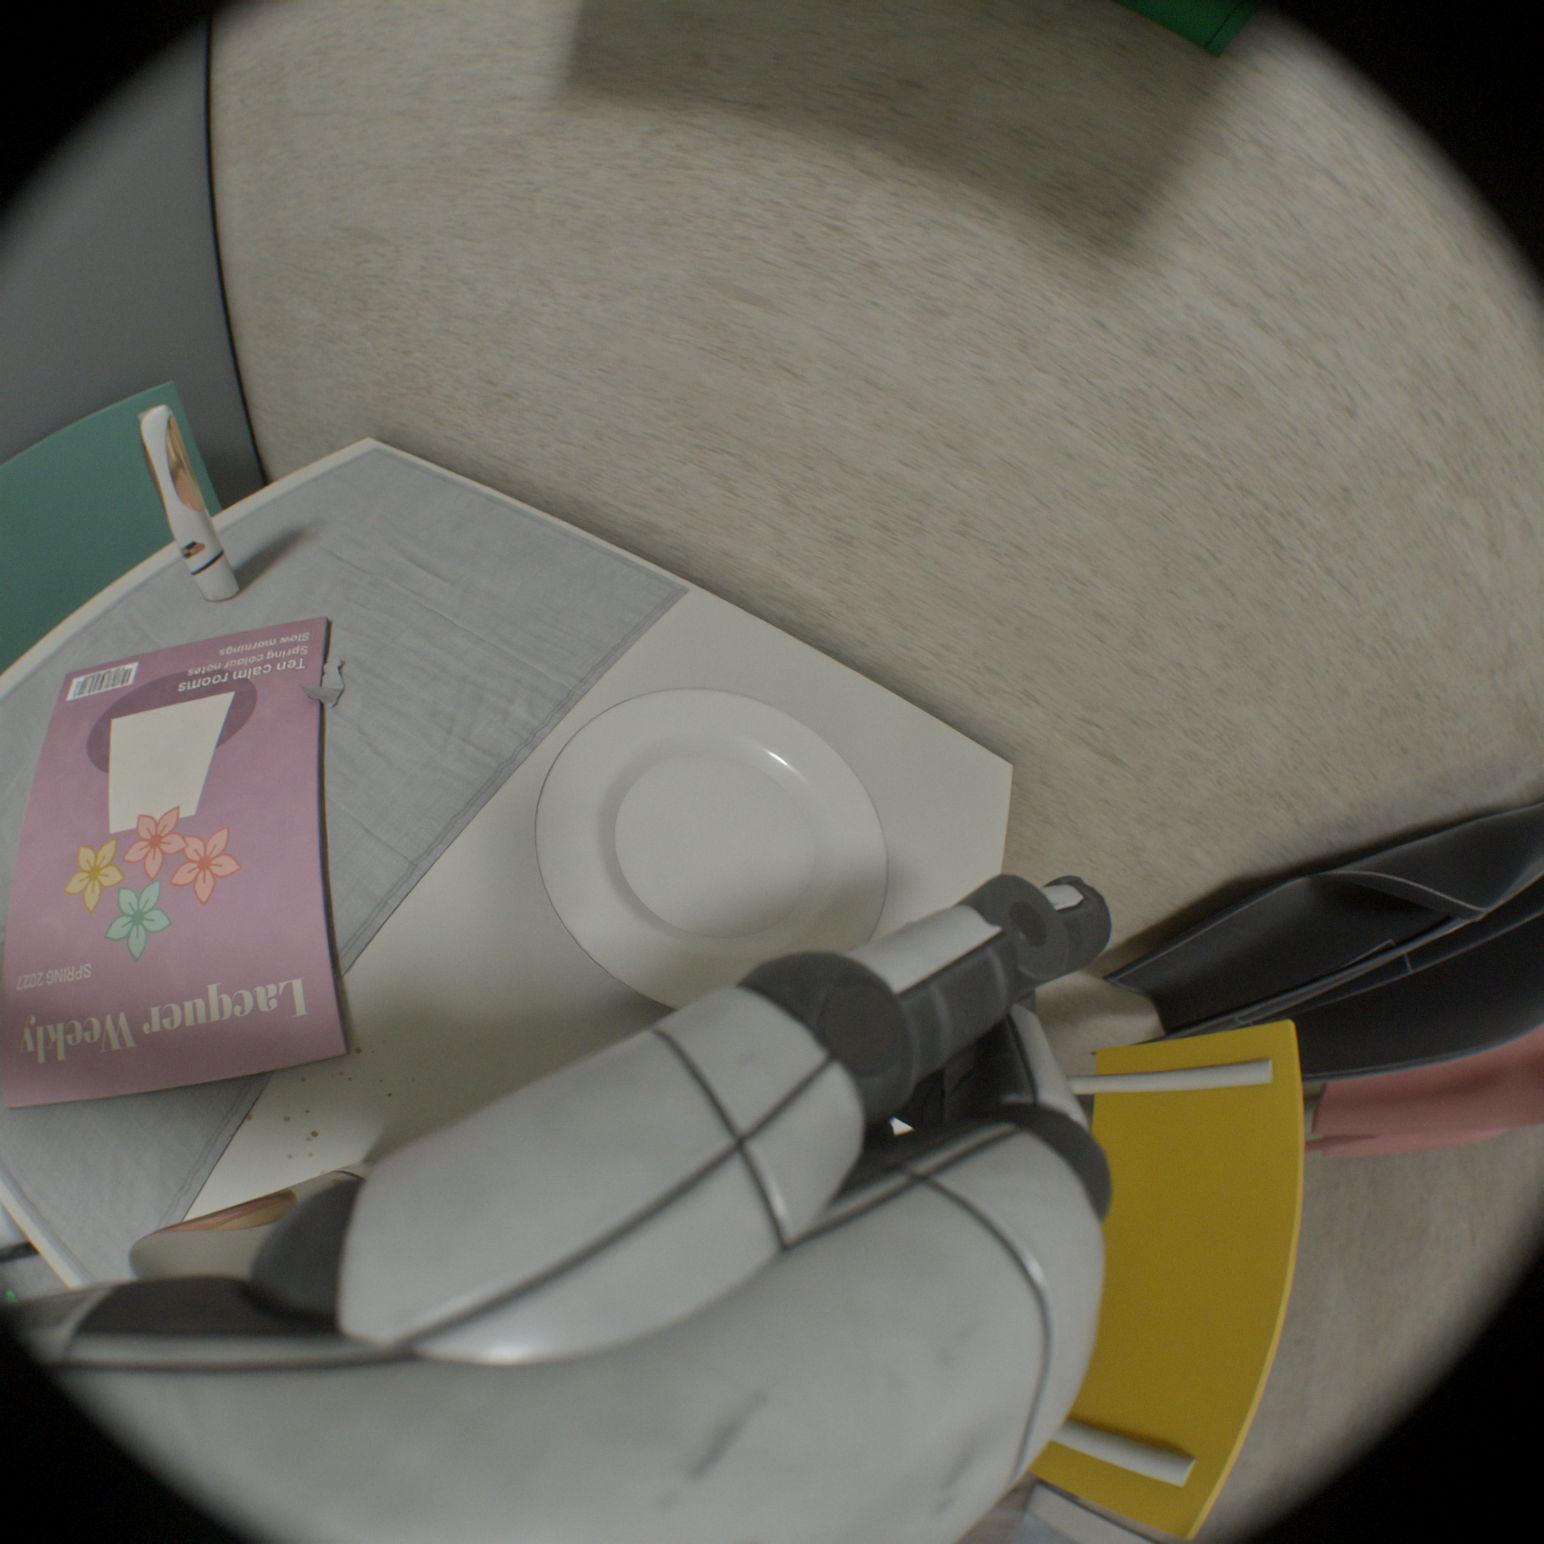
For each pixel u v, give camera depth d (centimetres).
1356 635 22.0
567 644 34.6
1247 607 25.3
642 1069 5.2
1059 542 29.0
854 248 21.2
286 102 15.7
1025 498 28.1
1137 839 42.6
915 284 21.6
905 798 36.3
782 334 26.4
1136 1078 38.4
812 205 20.0
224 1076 14.9
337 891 21.8
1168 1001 49.1
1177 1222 26.2
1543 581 11.2
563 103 17.4
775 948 26.1
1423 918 24.0
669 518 39.5
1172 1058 36.7
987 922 9.0
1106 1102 40.1
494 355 33.1
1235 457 20.2
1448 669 18.8
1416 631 19.1
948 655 38.6
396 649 30.2
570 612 36.3
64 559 29.5
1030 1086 6.9
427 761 27.1
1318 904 32.8
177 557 27.9
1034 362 22.2
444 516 38.3
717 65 14.5
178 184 18.2
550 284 27.6
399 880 23.2
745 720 33.5
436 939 22.5
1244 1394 11.6
